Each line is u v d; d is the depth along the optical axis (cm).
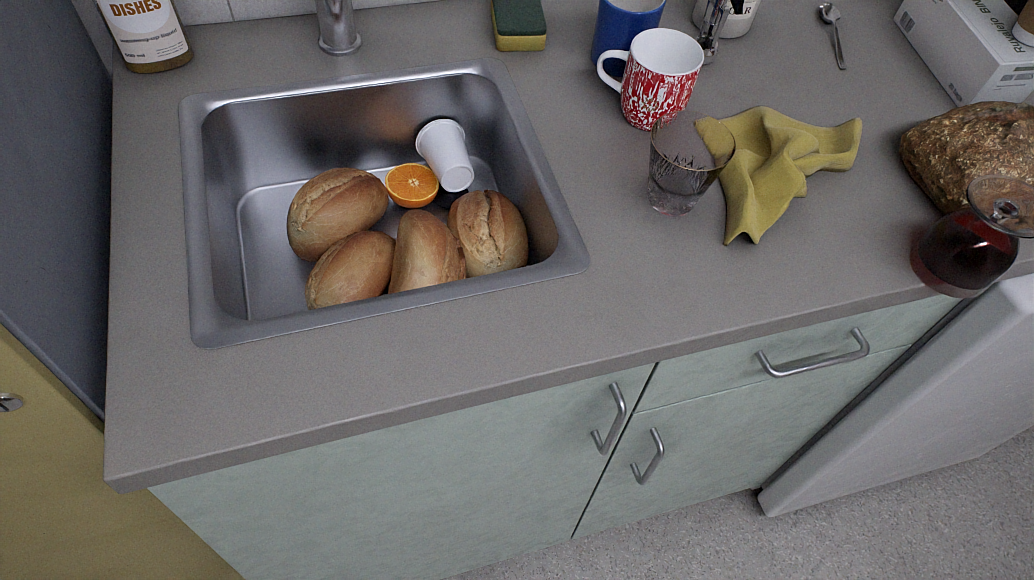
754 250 75.5
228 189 89.3
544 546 132.1
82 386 63.5
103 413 67.1
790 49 96.5
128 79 83.7
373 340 65.8
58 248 64.7
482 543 116.8
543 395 74.1
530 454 88.1
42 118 67.7
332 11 84.3
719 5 86.3
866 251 76.5
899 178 83.4
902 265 75.7
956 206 77.3
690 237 75.9
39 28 72.2
